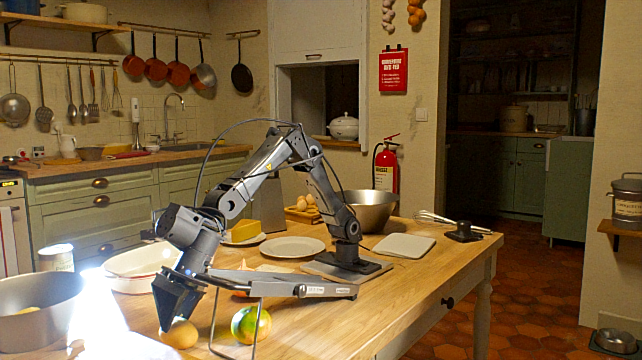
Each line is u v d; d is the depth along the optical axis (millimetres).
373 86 3210
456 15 5183
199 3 3968
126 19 3462
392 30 3052
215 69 4104
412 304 1108
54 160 2783
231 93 4028
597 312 2582
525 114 4764
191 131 4017
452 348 2408
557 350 2380
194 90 4008
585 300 2610
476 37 5091
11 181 2440
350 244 1301
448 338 2508
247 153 3767
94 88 3318
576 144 3776
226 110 4092
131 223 3008
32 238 2534
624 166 2416
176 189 3252
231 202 1008
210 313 1071
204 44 4048
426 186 3080
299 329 993
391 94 3138
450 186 5239
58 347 930
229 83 4025
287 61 3582
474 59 5325
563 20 4674
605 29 2384
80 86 3166
